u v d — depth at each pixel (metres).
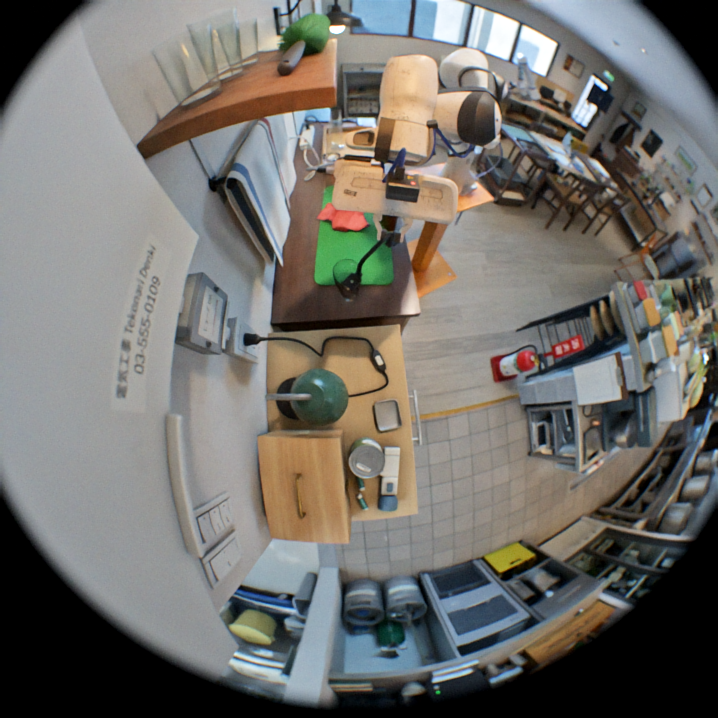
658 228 1.434
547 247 1.942
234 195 0.396
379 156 0.309
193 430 0.252
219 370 0.361
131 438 0.080
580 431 0.787
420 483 1.184
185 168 0.259
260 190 0.449
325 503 0.352
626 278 1.862
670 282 0.659
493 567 0.712
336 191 0.342
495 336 1.576
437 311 1.650
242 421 0.409
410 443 0.520
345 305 0.687
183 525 0.084
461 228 1.969
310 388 0.377
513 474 1.160
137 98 0.117
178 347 0.259
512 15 1.088
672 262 1.379
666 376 0.480
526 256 1.878
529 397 1.282
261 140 0.420
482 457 1.235
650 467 0.719
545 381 1.139
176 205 0.253
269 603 0.589
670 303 0.543
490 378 1.454
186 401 0.254
